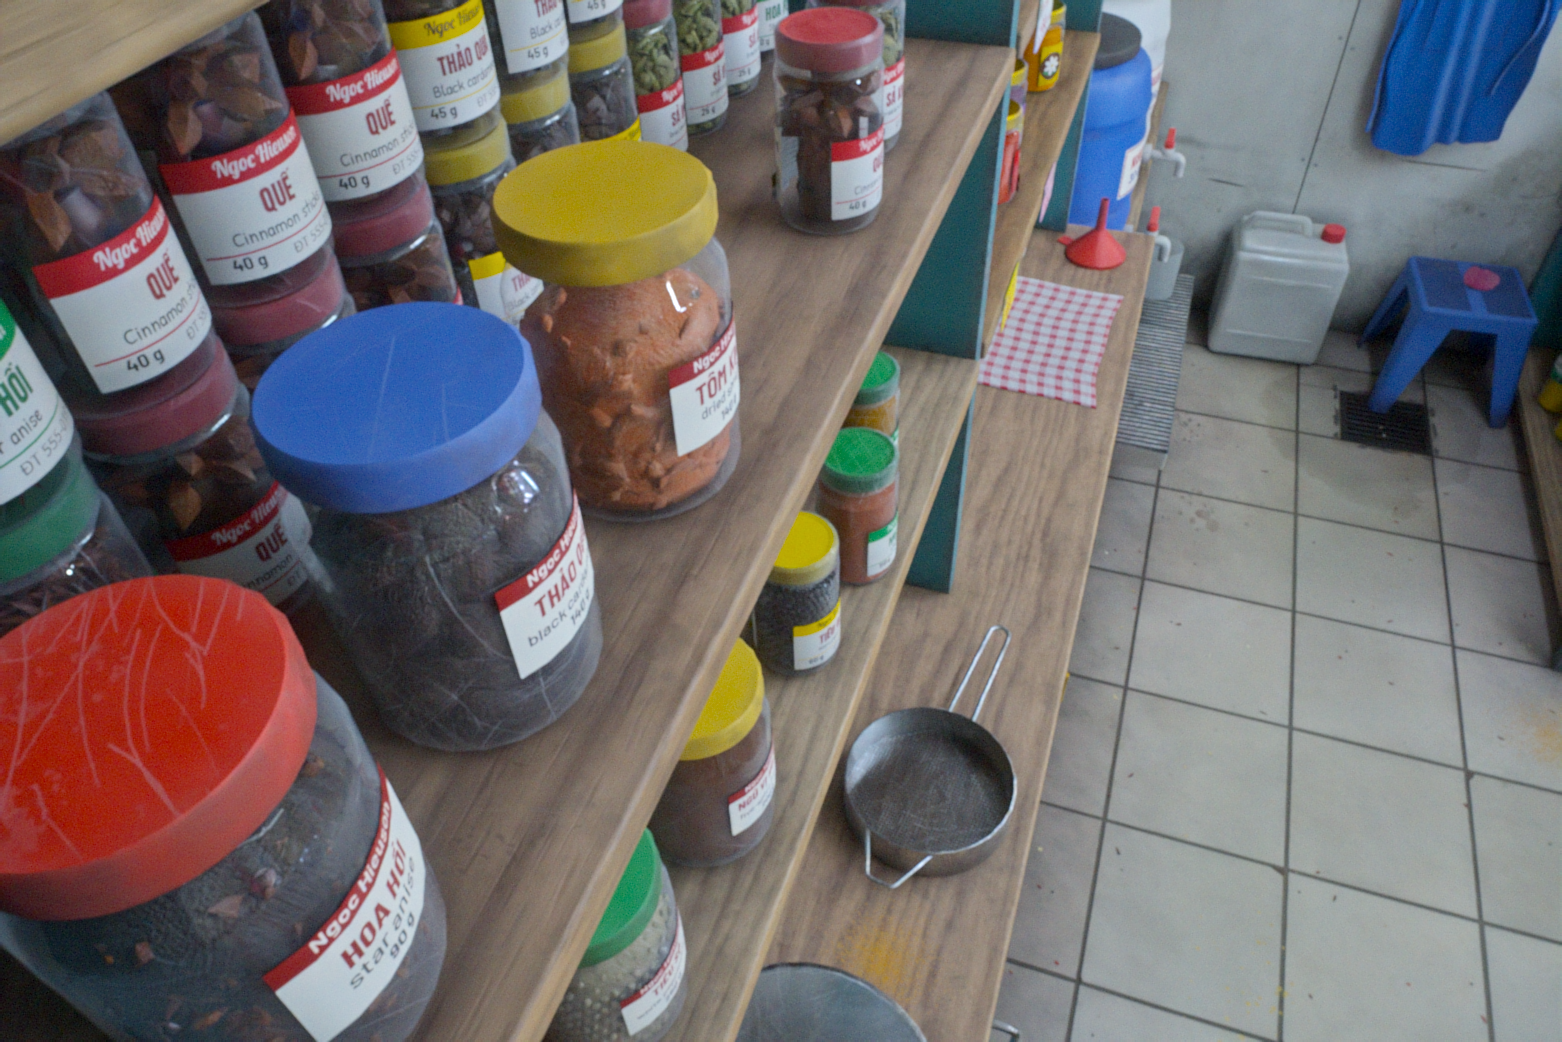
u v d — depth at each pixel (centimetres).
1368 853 181.5
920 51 78.9
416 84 43.6
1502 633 213.8
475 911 32.6
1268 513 240.6
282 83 39.1
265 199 35.6
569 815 34.8
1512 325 243.1
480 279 50.0
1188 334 290.4
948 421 92.2
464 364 30.9
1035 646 115.0
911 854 94.6
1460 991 164.4
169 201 38.8
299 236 37.2
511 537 32.6
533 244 35.9
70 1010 30.8
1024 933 174.3
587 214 36.9
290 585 40.5
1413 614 218.2
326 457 28.1
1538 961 167.0
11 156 29.4
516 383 30.1
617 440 41.2
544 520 33.6
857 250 59.1
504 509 33.3
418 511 32.8
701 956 59.8
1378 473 248.6
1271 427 261.9
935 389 95.5
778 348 52.8
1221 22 248.9
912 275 59.7
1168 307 247.2
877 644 75.9
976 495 132.1
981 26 78.9
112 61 12.3
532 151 52.9
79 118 36.7
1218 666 211.0
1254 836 184.8
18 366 28.8
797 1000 83.9
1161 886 179.0
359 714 38.0
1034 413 142.9
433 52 43.0
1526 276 262.5
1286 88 253.5
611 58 55.6
